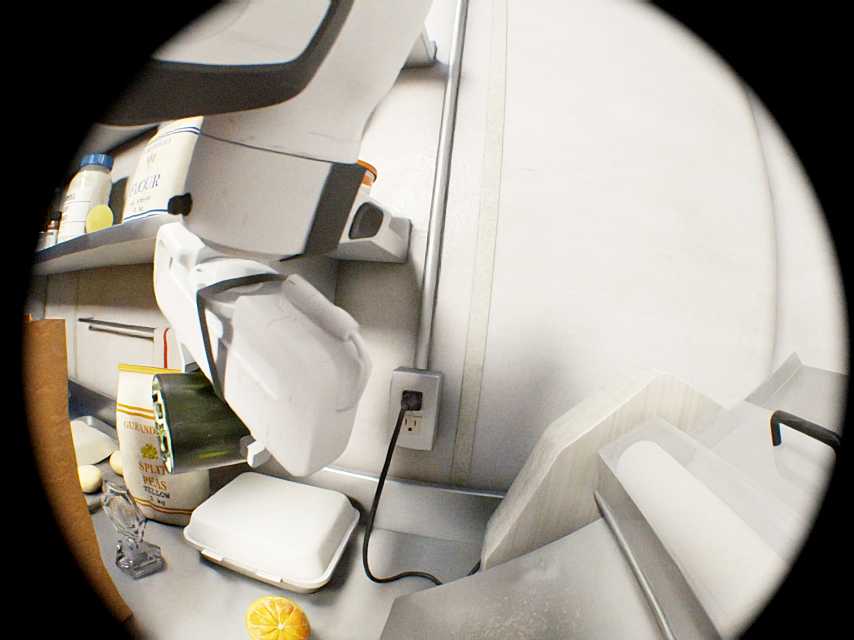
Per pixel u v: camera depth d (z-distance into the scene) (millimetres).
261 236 146
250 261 217
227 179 126
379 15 102
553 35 505
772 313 503
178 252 179
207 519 412
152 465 448
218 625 301
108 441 599
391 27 110
